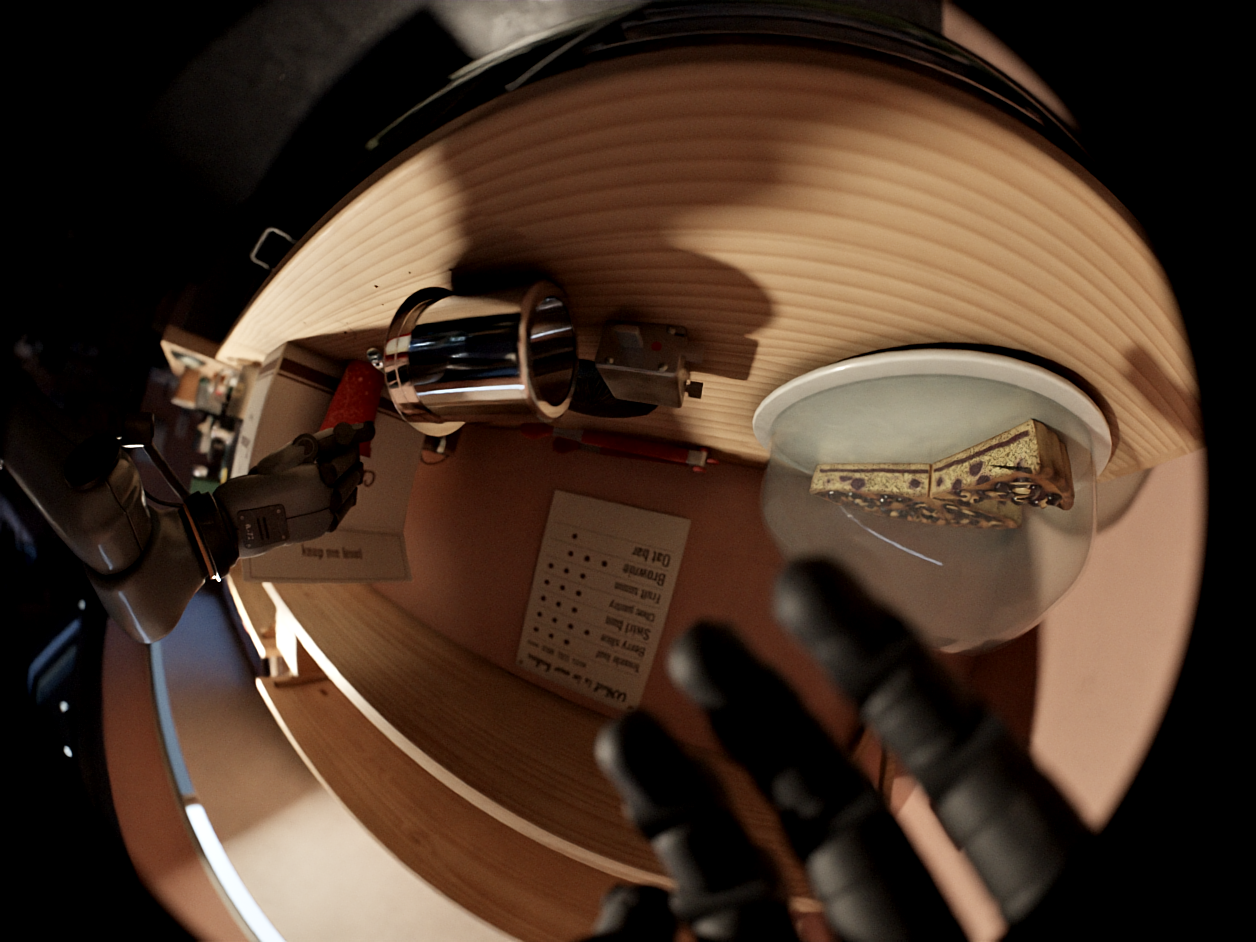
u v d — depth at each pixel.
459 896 0.245
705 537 0.452
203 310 0.332
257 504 0.167
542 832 0.214
